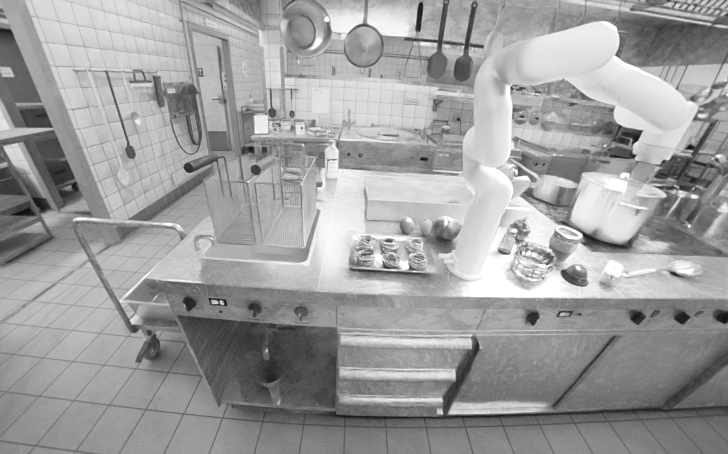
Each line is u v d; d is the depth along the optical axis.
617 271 0.752
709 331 0.839
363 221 1.048
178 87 3.088
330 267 0.786
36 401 1.143
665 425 1.193
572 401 1.066
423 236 0.971
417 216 1.048
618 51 1.214
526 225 0.920
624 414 1.245
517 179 0.713
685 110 0.480
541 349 0.904
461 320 0.790
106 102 2.146
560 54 0.443
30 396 1.159
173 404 1.211
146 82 2.491
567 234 0.871
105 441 1.042
